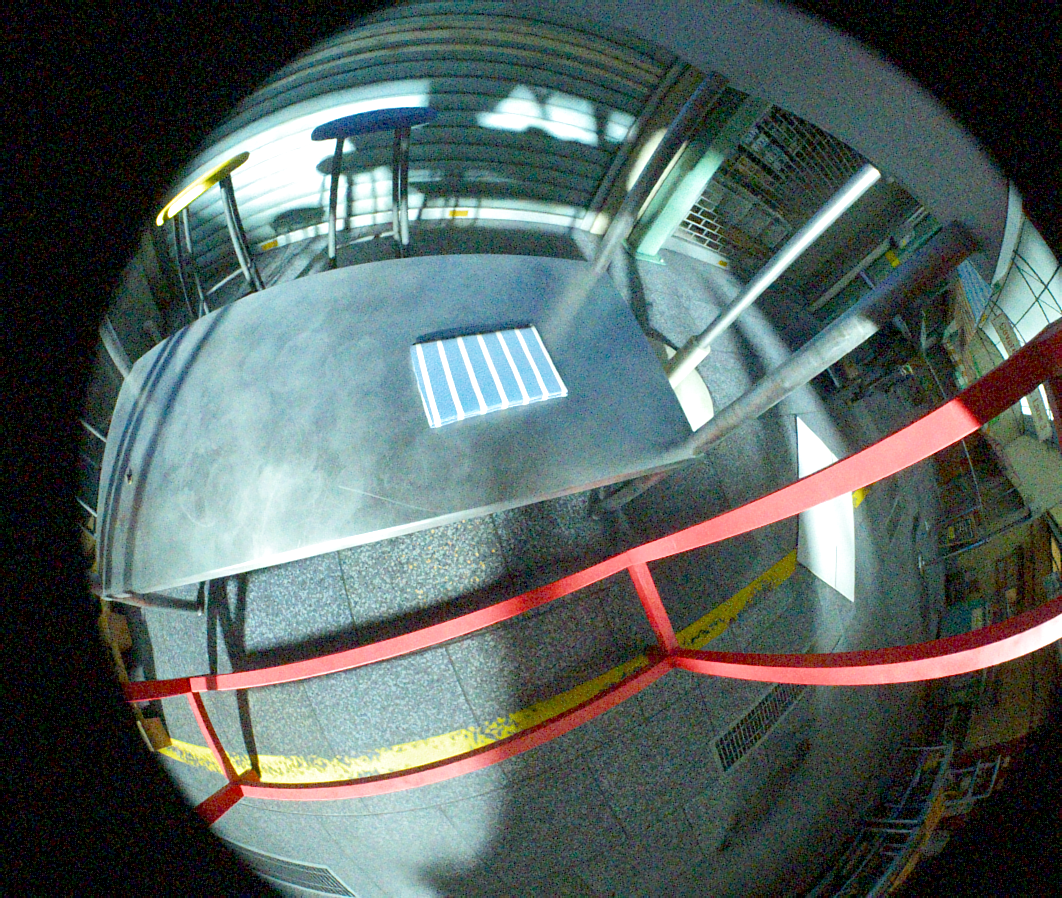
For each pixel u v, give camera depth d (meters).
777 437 1.412
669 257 1.744
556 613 0.740
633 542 0.892
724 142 0.855
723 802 0.657
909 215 1.230
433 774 0.383
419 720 0.516
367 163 0.637
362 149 0.558
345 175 0.625
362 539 0.290
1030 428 2.654
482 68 0.411
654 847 0.525
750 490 1.178
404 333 0.385
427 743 0.497
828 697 0.994
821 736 0.903
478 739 0.549
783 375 0.331
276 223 0.589
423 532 0.684
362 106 0.342
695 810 0.622
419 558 0.659
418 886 0.236
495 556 0.734
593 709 0.556
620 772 0.623
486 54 0.340
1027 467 2.279
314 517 0.265
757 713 0.839
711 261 1.994
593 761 0.616
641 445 0.474
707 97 0.223
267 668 0.315
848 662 0.296
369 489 0.304
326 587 0.538
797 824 0.671
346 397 0.322
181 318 0.376
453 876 0.308
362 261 0.859
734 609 0.946
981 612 1.592
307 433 0.286
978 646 0.120
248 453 0.239
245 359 0.258
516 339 0.438
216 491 0.202
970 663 0.124
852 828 0.715
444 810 0.426
